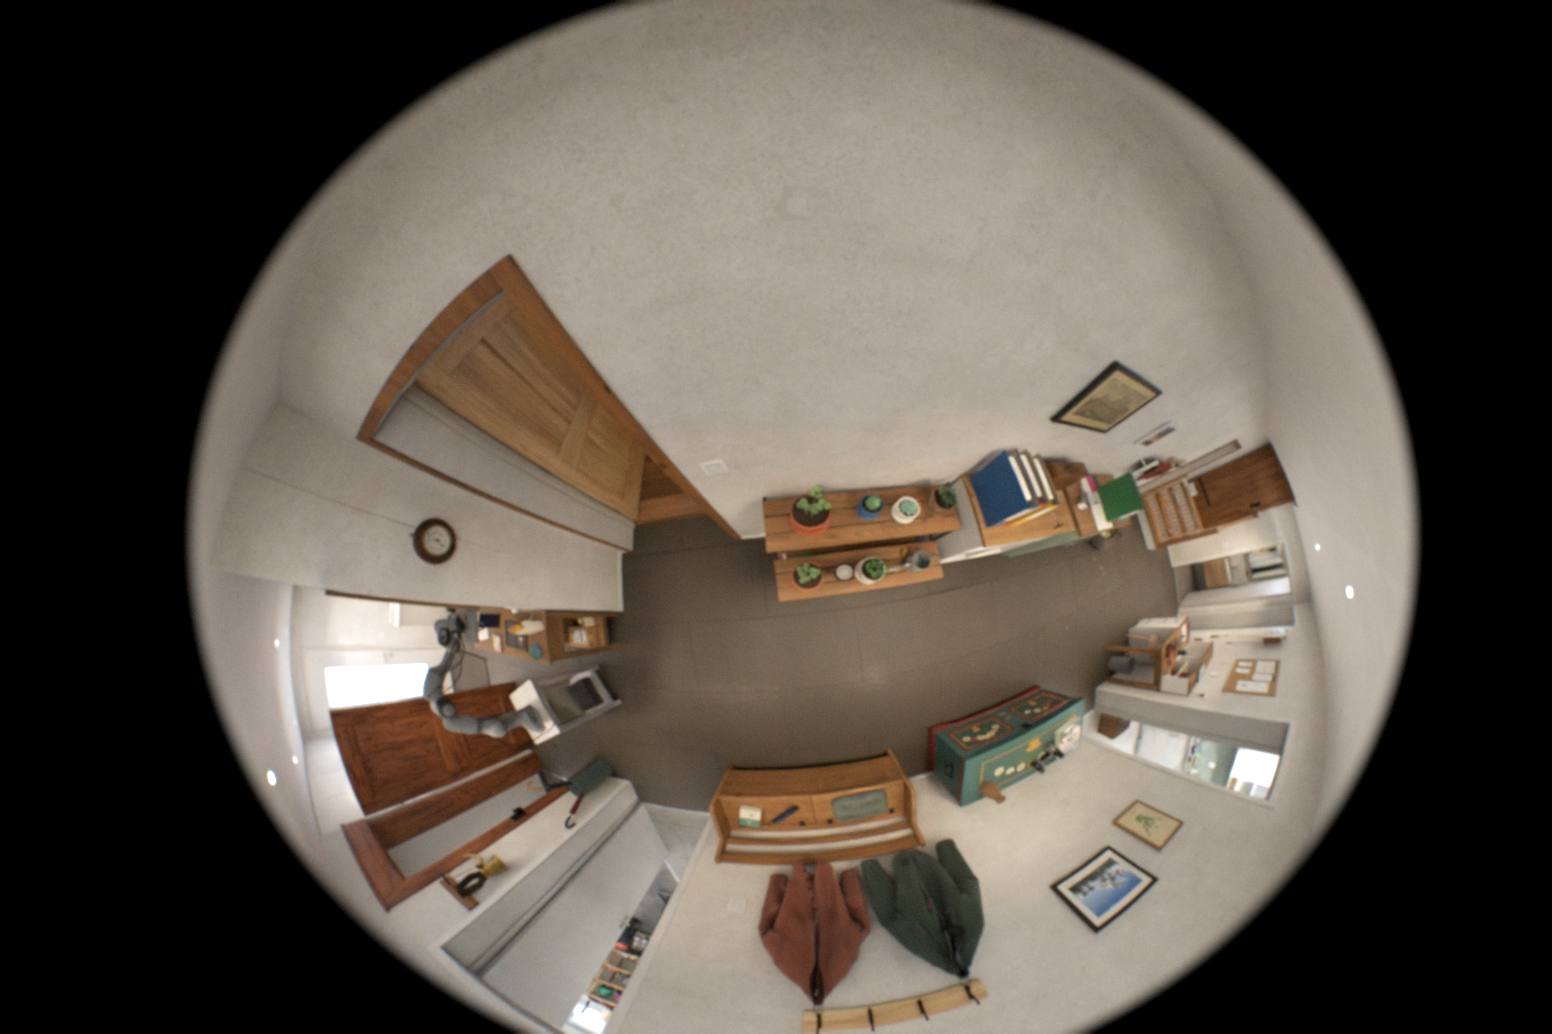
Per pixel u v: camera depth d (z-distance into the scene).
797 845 0.827
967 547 1.272
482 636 0.968
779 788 1.179
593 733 1.488
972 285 0.276
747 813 0.984
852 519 1.227
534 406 0.856
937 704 1.629
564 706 1.540
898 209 0.153
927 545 1.499
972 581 1.897
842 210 0.164
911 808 0.905
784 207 0.158
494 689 1.237
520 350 0.640
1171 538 1.514
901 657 1.752
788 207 0.158
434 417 0.327
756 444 0.840
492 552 0.742
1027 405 0.641
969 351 0.459
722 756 1.514
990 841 0.522
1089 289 0.177
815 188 0.127
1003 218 0.119
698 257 0.225
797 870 0.559
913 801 0.921
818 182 0.117
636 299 0.270
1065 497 1.197
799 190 0.130
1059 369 0.446
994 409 0.687
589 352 0.343
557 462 1.093
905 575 1.453
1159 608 1.672
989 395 0.619
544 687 1.216
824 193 0.136
